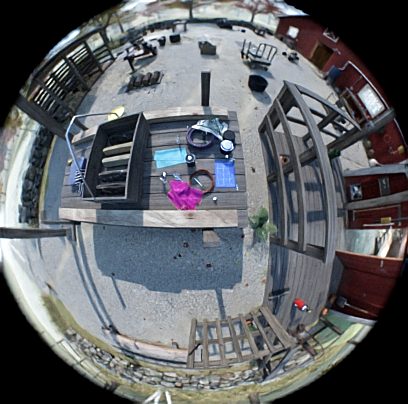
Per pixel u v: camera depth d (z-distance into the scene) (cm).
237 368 120.5
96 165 100.6
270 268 161.0
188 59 222.8
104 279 156.9
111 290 154.5
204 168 115.0
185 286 158.8
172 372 116.1
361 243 158.4
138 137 95.5
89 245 164.1
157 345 137.8
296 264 160.6
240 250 165.4
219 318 150.6
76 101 190.5
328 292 147.4
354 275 110.5
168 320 149.5
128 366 95.7
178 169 114.9
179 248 165.9
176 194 108.5
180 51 234.5
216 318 142.0
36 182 161.4
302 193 97.2
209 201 111.4
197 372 119.2
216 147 117.6
